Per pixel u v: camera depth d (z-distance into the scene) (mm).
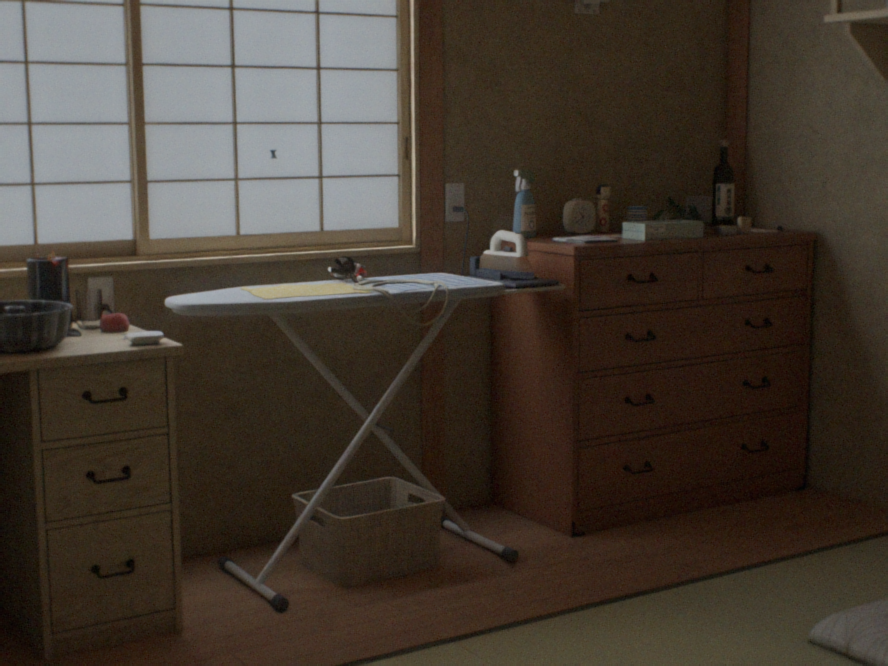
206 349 3724
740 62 4570
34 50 3445
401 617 3298
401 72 3962
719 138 4655
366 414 3681
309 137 3857
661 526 4045
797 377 4369
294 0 3778
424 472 4158
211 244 3711
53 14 3459
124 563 3114
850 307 4257
